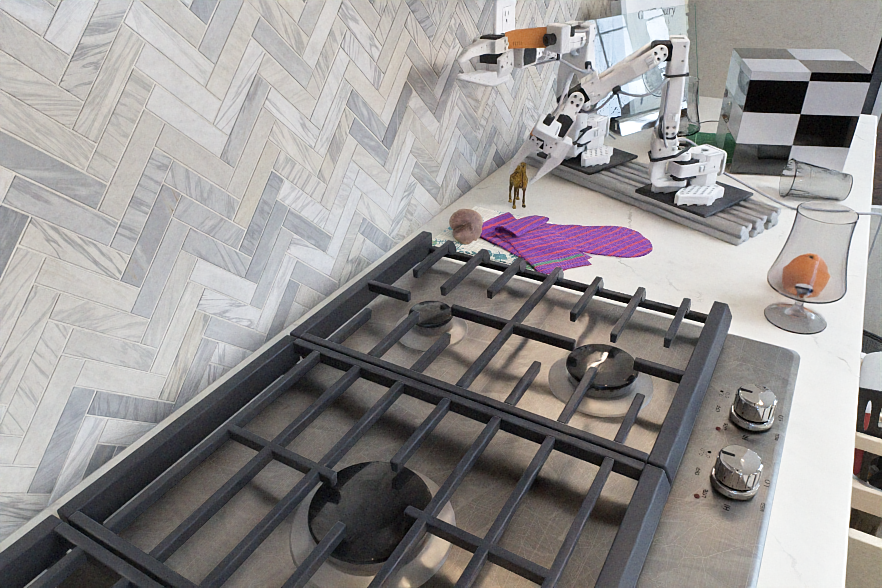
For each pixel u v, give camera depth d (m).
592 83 1.018
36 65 0.513
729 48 1.648
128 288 0.636
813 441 0.668
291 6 0.730
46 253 0.557
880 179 3.545
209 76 0.658
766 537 0.572
